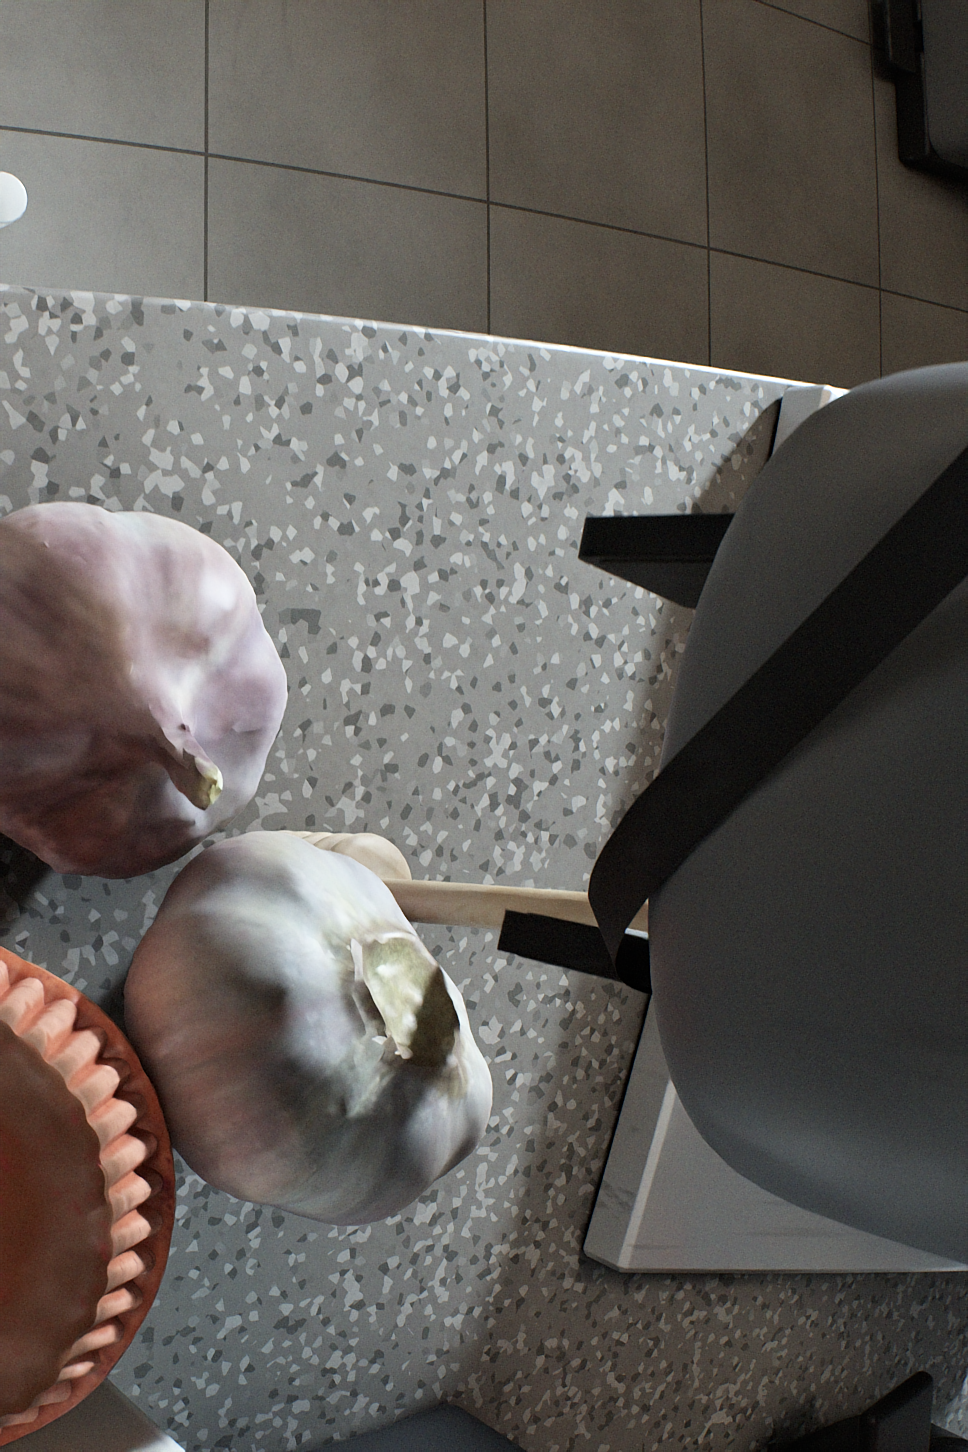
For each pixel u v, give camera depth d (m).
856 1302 0.392
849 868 0.106
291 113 1.289
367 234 1.341
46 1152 0.177
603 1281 0.338
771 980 0.112
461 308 1.401
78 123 1.195
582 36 1.437
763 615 0.116
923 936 0.101
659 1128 0.321
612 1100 0.332
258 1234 0.289
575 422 0.303
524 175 1.420
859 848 0.105
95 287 1.222
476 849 0.303
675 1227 0.327
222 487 0.266
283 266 1.304
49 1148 0.177
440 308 1.389
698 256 1.544
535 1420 0.334
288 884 0.220
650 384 0.312
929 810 0.101
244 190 1.276
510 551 0.299
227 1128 0.210
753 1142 0.120
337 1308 0.301
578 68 1.438
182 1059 0.214
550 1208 0.327
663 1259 0.327
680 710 0.122
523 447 0.297
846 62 1.636
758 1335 0.371
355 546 0.281
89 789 0.218
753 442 0.329
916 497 0.109
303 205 1.306
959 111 1.611
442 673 0.294
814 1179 0.117
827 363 1.662
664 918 0.122
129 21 1.204
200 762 0.195
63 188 1.197
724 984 0.116
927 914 0.101
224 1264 0.286
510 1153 0.318
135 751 0.213
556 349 0.299
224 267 1.276
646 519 0.146
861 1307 0.393
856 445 0.117
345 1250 0.300
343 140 1.317
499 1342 0.325
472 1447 0.297
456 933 0.303
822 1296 0.383
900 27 1.623
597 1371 0.342
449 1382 0.319
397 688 0.289
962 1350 0.426
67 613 0.214
